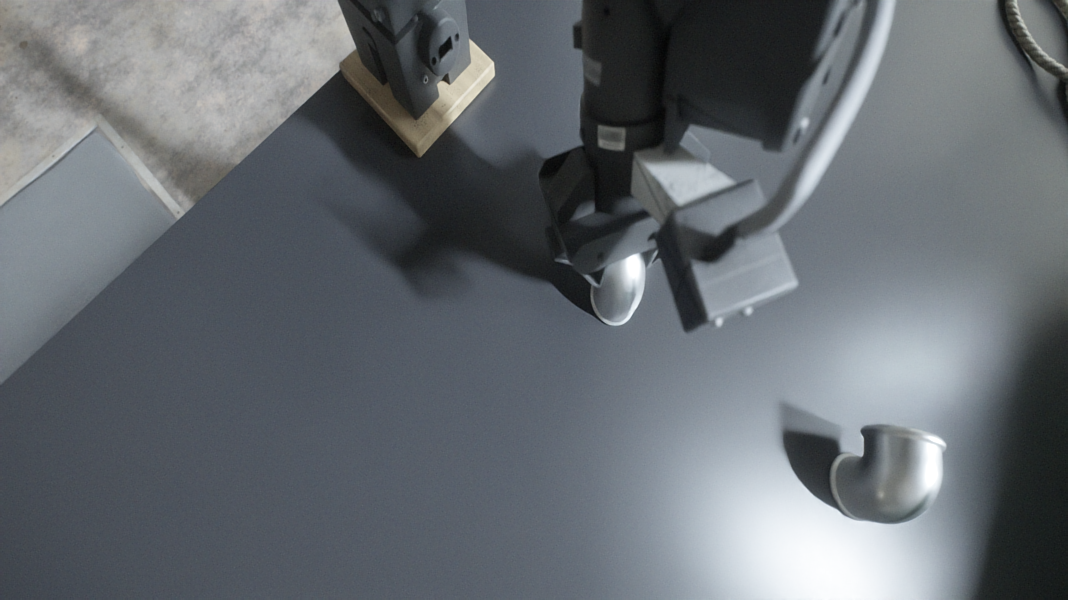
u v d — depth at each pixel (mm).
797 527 281
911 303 335
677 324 314
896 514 250
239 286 295
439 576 256
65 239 1031
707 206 139
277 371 281
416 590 253
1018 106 404
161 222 1057
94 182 1076
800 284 332
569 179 212
